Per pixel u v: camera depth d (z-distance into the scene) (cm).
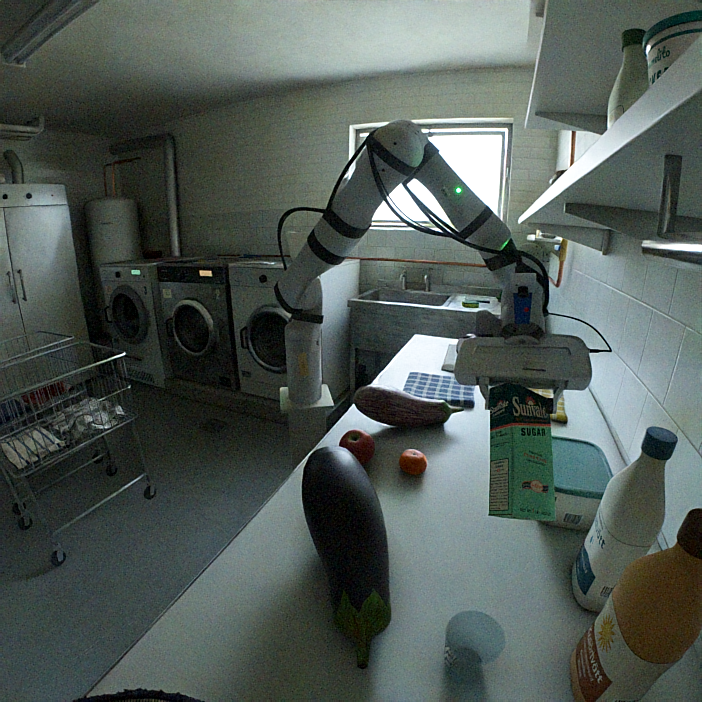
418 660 33.3
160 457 209.8
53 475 181.2
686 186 20.8
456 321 209.1
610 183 25.4
